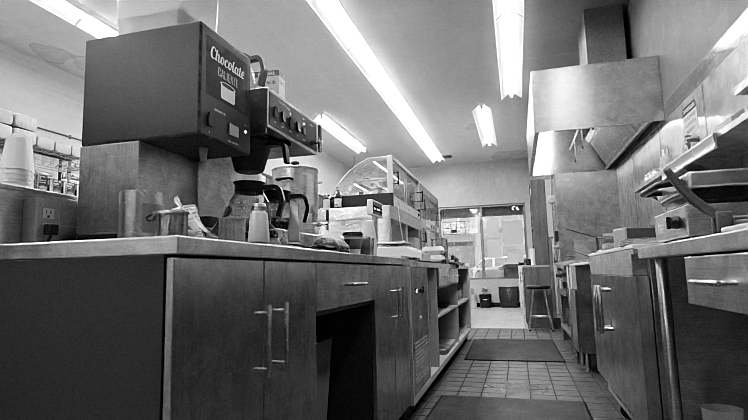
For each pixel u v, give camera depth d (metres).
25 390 0.979
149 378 0.907
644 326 1.815
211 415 1.007
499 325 7.700
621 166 5.746
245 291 1.157
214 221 1.338
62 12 4.746
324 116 8.184
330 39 5.622
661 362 1.785
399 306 2.453
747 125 2.151
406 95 7.451
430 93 7.392
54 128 6.106
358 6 4.945
